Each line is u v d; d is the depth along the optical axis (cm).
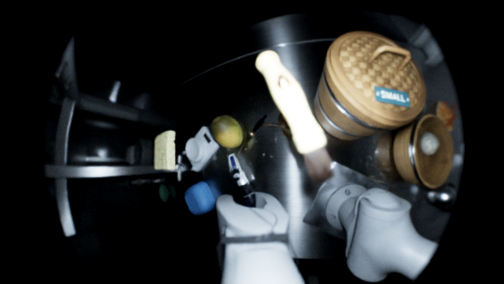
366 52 7.8
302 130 7.7
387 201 7.3
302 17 24.9
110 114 42.1
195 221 32.8
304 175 22.5
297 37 25.2
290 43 26.1
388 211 6.3
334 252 17.2
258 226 8.8
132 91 53.9
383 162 16.0
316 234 19.7
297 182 22.9
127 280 54.9
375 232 6.7
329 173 7.0
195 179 33.9
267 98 27.3
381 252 5.2
